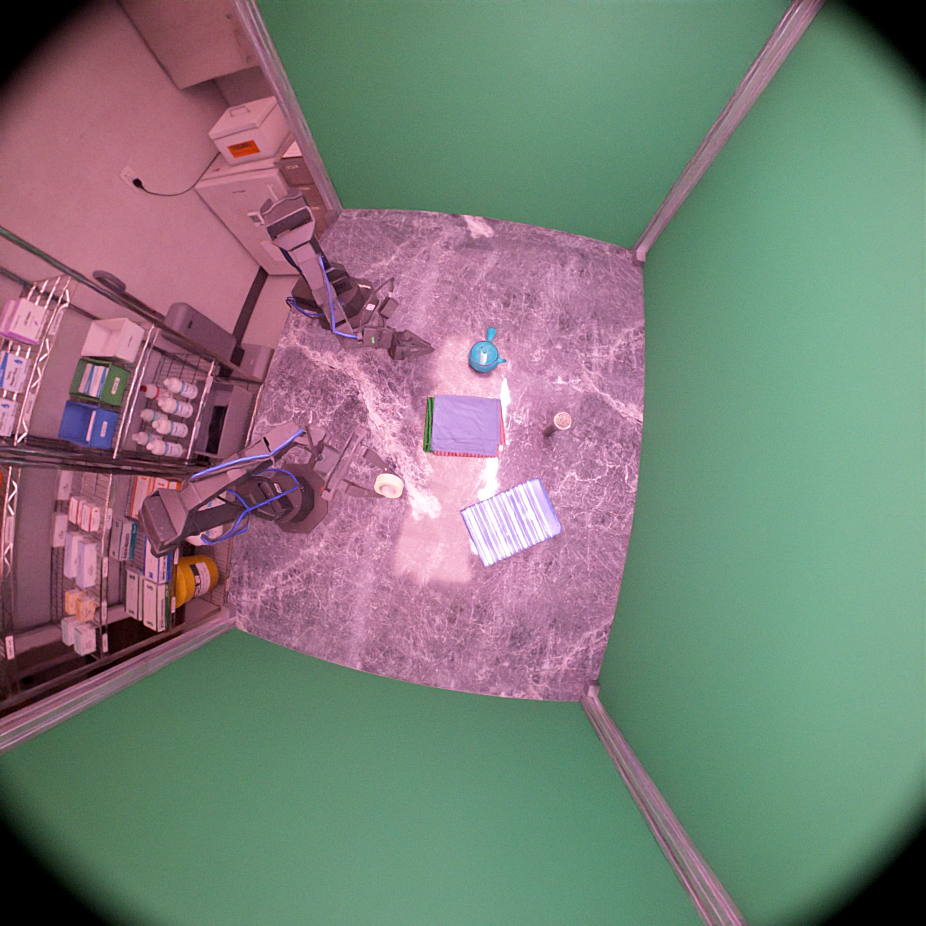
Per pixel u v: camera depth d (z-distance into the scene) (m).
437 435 0.824
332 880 0.214
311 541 0.825
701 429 0.587
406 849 0.287
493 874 0.258
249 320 1.802
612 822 0.347
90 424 0.711
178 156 0.878
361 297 0.869
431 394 0.875
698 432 0.597
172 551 0.430
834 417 0.280
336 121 0.611
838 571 0.242
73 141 0.450
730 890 0.162
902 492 0.180
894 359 0.194
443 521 0.832
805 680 0.236
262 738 0.432
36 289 0.488
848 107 0.166
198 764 0.317
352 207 0.960
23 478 0.613
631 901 0.199
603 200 0.774
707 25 0.248
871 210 0.189
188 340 1.004
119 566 1.066
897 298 0.181
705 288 0.588
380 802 0.367
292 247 0.510
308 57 0.422
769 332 0.403
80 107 0.406
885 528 0.194
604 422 0.864
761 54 0.248
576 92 0.474
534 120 0.572
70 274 0.483
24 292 0.507
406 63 0.454
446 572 0.816
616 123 0.524
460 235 0.945
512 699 0.757
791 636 0.281
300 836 0.266
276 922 0.141
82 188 0.563
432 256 0.934
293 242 0.505
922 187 0.119
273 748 0.418
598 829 0.335
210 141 0.993
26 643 0.559
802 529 0.310
